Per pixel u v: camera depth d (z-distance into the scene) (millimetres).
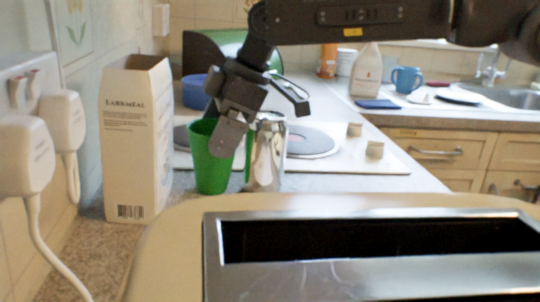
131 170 469
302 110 560
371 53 1251
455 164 1243
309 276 152
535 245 203
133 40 826
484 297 153
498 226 216
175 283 143
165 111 508
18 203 343
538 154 1281
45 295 374
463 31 429
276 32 459
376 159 767
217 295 138
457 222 210
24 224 356
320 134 856
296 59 1643
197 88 966
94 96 560
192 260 156
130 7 784
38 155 255
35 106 300
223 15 1539
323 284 148
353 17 441
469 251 219
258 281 147
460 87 1642
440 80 1757
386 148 849
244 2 1531
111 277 405
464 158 1244
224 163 562
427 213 207
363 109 1149
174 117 903
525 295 156
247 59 515
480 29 426
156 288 140
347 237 201
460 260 170
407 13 433
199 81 1002
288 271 153
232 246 191
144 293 137
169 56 1558
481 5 418
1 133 237
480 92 1666
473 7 420
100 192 566
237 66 512
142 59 539
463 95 1448
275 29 458
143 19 937
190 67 1239
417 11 431
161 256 157
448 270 163
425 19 432
